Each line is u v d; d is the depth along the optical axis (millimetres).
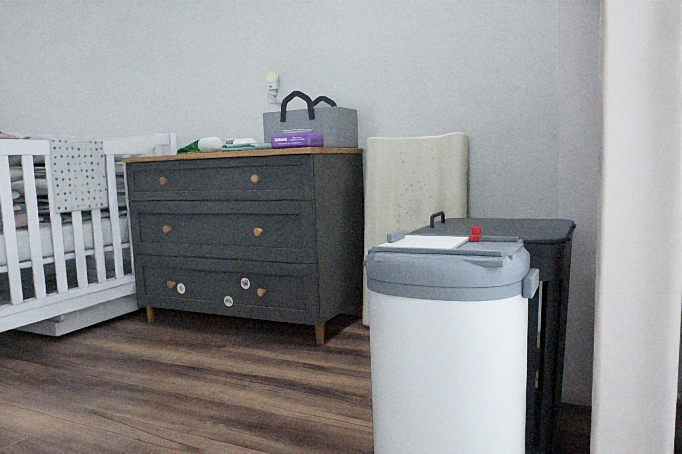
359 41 2362
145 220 2400
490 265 875
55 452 1362
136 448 1374
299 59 2500
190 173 2256
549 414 1177
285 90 2552
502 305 899
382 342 981
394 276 938
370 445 1353
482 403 912
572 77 1429
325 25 2422
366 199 2308
